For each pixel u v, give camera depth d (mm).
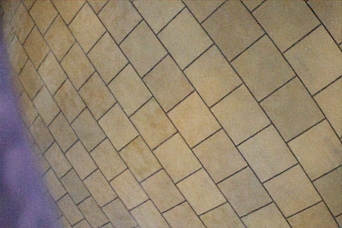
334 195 1352
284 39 1299
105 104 1845
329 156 1325
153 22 1568
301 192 1426
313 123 1327
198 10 1445
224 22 1403
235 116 1493
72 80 1924
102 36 1735
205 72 1508
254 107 1439
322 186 1371
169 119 1666
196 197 1712
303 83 1308
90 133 1962
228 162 1569
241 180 1560
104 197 2055
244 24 1363
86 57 1826
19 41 2088
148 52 1625
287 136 1398
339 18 1168
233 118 1500
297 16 1248
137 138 1796
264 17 1314
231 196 1609
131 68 1697
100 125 1905
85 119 1952
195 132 1614
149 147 1773
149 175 1825
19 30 2063
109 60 1753
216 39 1441
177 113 1635
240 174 1555
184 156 1681
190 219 1770
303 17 1237
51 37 1925
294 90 1334
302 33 1257
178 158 1702
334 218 1374
